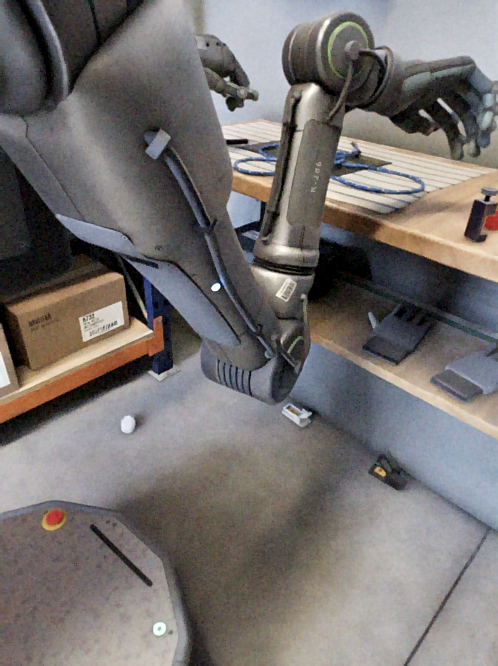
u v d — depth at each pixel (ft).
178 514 4.195
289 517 4.218
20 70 0.574
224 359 1.670
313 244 1.753
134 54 0.643
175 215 0.841
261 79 4.176
